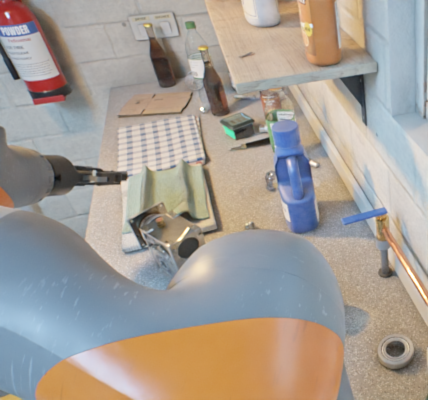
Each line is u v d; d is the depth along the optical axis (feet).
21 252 1.130
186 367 1.076
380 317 2.988
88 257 1.212
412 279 2.654
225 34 3.060
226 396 1.077
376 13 2.511
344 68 2.618
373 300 3.100
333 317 1.358
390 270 3.304
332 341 1.310
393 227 3.266
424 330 2.909
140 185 3.929
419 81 2.583
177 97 5.547
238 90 2.439
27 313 1.071
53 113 5.744
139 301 1.144
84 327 1.075
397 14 2.389
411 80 2.634
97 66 5.668
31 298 1.083
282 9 3.547
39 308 1.078
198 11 5.797
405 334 2.884
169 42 5.850
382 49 2.567
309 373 1.196
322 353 1.253
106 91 5.855
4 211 1.221
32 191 2.486
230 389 1.084
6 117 5.564
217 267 1.282
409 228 2.935
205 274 1.266
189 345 1.098
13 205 2.422
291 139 3.281
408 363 2.696
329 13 2.453
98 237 3.589
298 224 3.562
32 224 1.212
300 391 1.162
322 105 4.468
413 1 2.387
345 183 4.140
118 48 5.657
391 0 2.336
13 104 5.523
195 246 3.108
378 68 2.708
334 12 2.477
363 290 3.170
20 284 1.090
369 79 2.916
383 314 3.007
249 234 1.437
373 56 2.735
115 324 1.090
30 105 5.599
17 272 1.100
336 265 3.360
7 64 5.026
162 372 1.063
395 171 2.903
